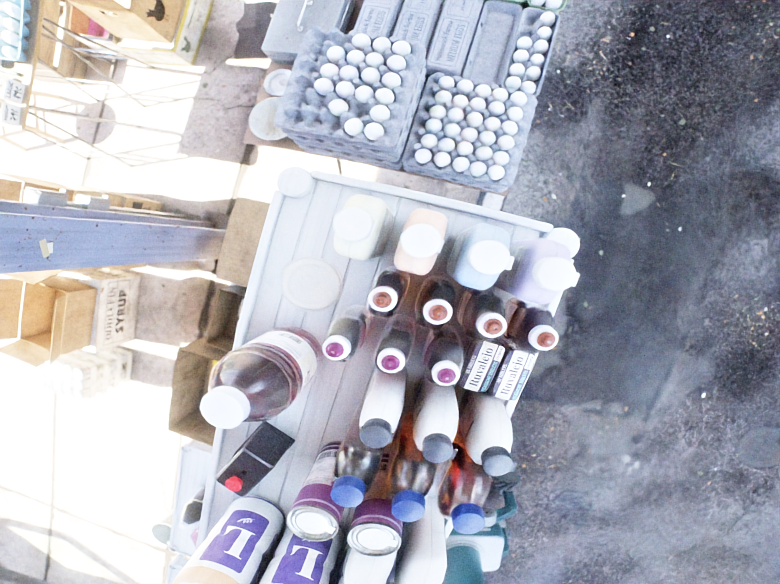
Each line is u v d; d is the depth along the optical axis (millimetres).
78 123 2063
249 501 613
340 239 389
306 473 621
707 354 1834
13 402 2443
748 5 1575
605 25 1657
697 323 1819
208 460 1745
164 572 2522
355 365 582
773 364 1795
